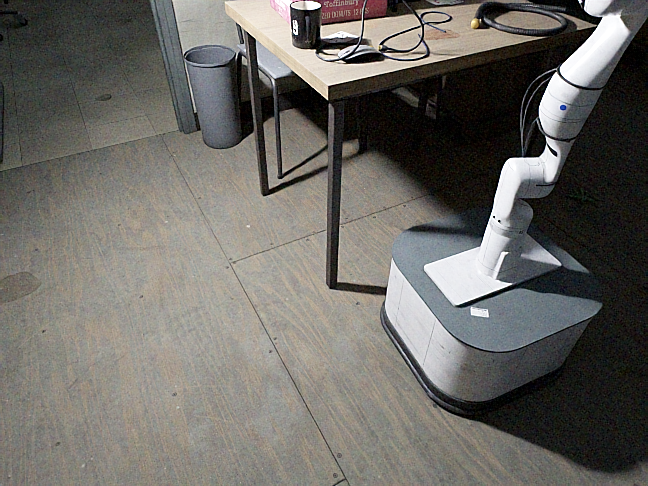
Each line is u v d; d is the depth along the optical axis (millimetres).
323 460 1174
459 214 1428
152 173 2092
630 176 2114
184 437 1214
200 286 1599
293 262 1689
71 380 1331
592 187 2048
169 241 1764
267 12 1420
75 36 3338
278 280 1623
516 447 1203
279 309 1529
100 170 2105
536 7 1430
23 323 1476
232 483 1132
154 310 1520
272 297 1566
